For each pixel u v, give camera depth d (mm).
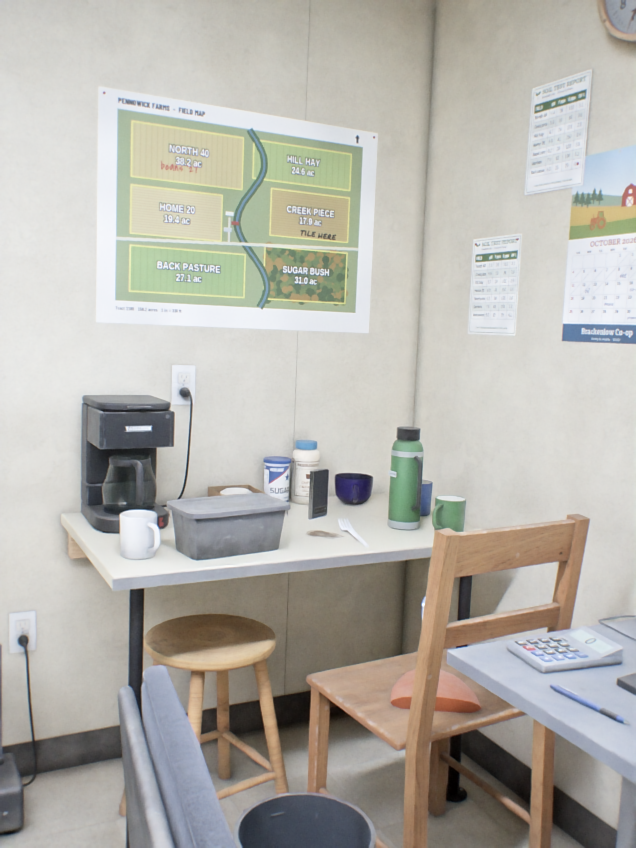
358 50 2518
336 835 1678
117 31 2195
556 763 2185
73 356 2242
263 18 2371
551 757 1859
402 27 2576
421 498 2407
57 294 2205
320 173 2507
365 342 2649
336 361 2610
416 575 2766
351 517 2366
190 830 637
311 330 2556
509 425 2333
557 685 1264
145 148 2262
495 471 2391
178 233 2332
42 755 2330
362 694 1892
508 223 2324
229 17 2326
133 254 2282
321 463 2629
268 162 2428
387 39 2558
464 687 1884
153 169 2279
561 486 2154
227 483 2490
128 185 2254
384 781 2364
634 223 1926
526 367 2267
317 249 2532
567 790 2151
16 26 2084
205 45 2305
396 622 2834
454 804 2262
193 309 2377
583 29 2061
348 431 2660
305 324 2544
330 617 2712
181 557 1890
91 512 2133
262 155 2417
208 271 2384
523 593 2291
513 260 2306
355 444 2677
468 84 2477
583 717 1181
